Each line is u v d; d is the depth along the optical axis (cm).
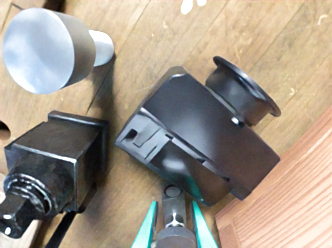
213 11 10.8
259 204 13.9
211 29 11.2
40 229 20.1
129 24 11.3
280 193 12.8
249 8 10.6
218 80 9.2
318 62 11.6
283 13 10.6
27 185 8.5
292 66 11.9
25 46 5.9
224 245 14.4
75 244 20.9
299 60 11.7
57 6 10.7
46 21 5.6
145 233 11.7
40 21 5.6
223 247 14.4
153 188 16.6
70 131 12.1
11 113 14.1
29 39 5.8
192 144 8.9
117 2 10.8
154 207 14.7
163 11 10.9
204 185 9.8
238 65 12.1
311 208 10.2
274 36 11.2
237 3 10.5
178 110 8.4
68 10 11.0
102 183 16.6
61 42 5.9
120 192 17.0
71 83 7.1
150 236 11.8
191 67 12.3
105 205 17.8
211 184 9.8
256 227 12.9
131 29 11.4
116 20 11.2
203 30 11.3
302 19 10.6
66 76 6.3
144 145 9.1
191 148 9.0
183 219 15.0
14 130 14.7
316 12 10.3
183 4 10.7
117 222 18.7
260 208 13.6
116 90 13.1
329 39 10.9
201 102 8.3
